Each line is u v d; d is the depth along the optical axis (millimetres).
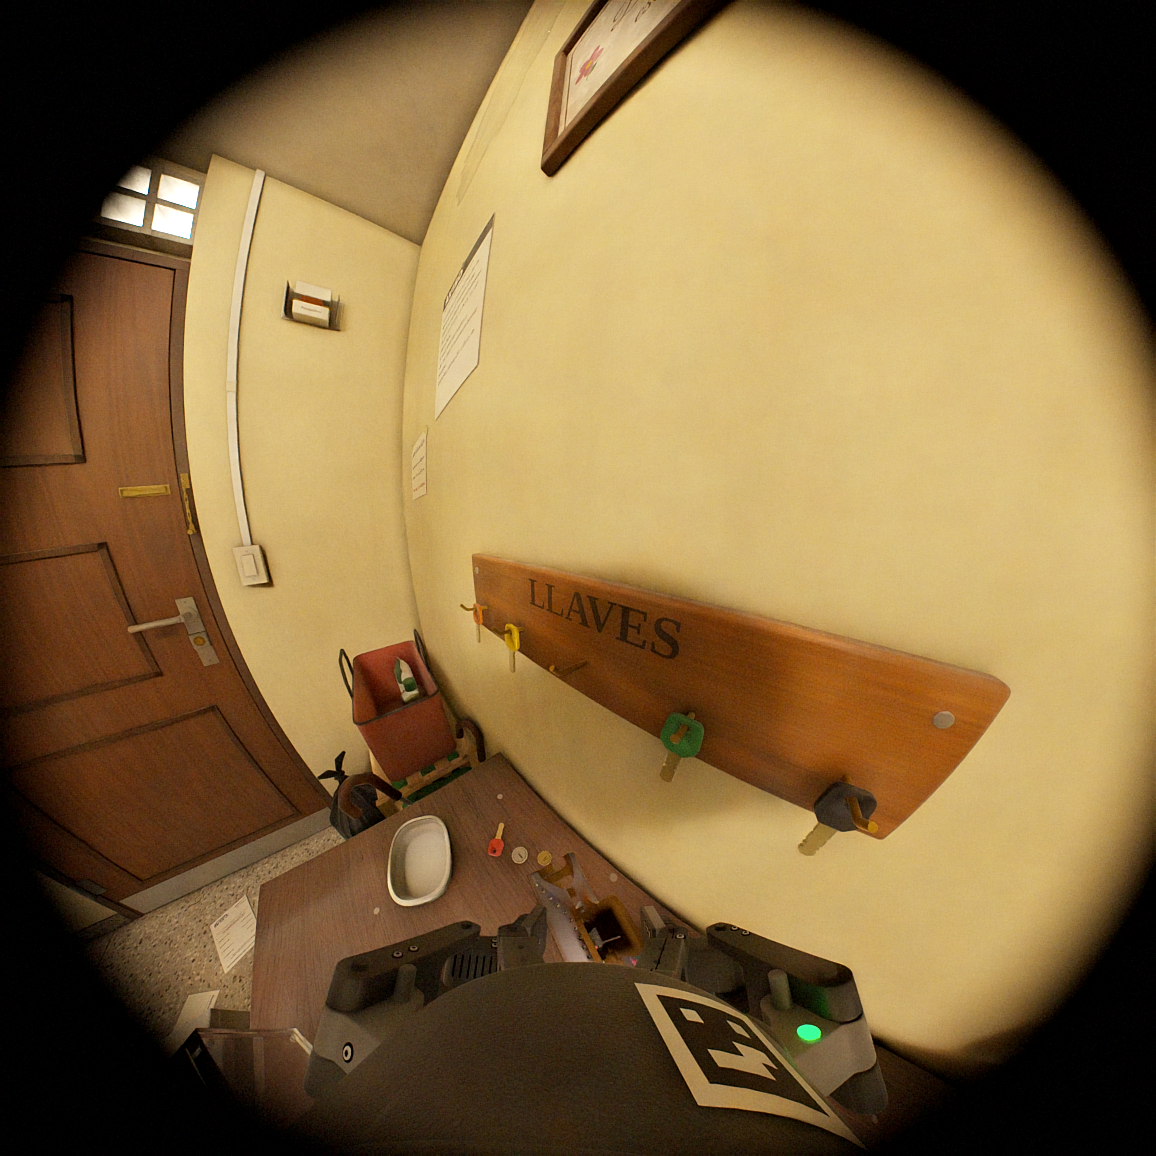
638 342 106
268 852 382
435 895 168
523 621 223
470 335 229
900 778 53
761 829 111
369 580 691
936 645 51
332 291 320
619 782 200
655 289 89
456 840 258
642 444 124
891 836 59
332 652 618
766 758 95
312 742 565
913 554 55
